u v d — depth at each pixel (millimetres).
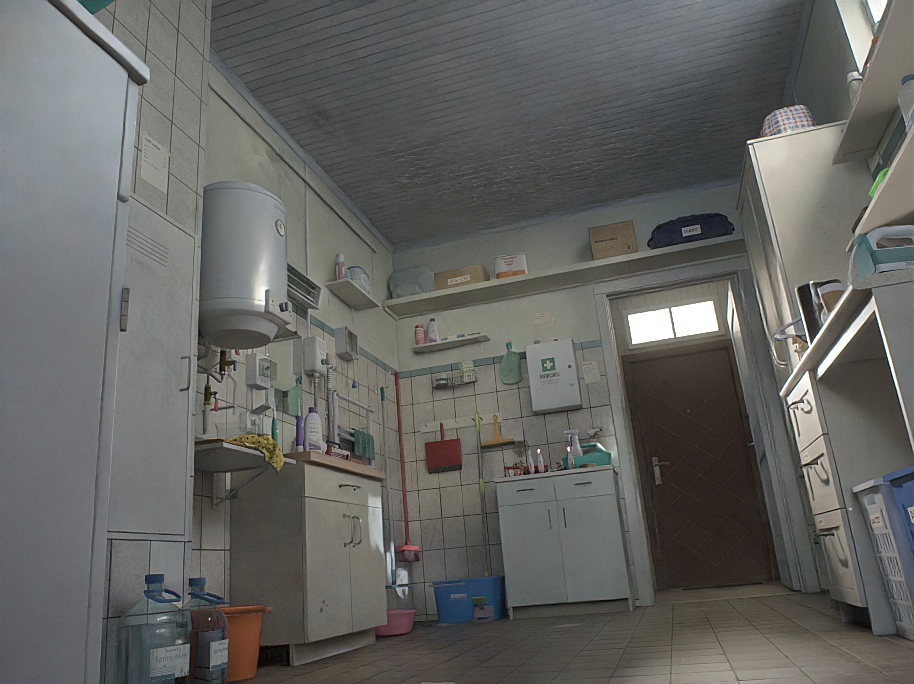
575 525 4183
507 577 4216
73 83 596
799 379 2497
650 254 4603
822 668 1646
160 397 2185
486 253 5268
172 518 2144
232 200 2714
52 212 552
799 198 2985
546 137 4219
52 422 519
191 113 2614
